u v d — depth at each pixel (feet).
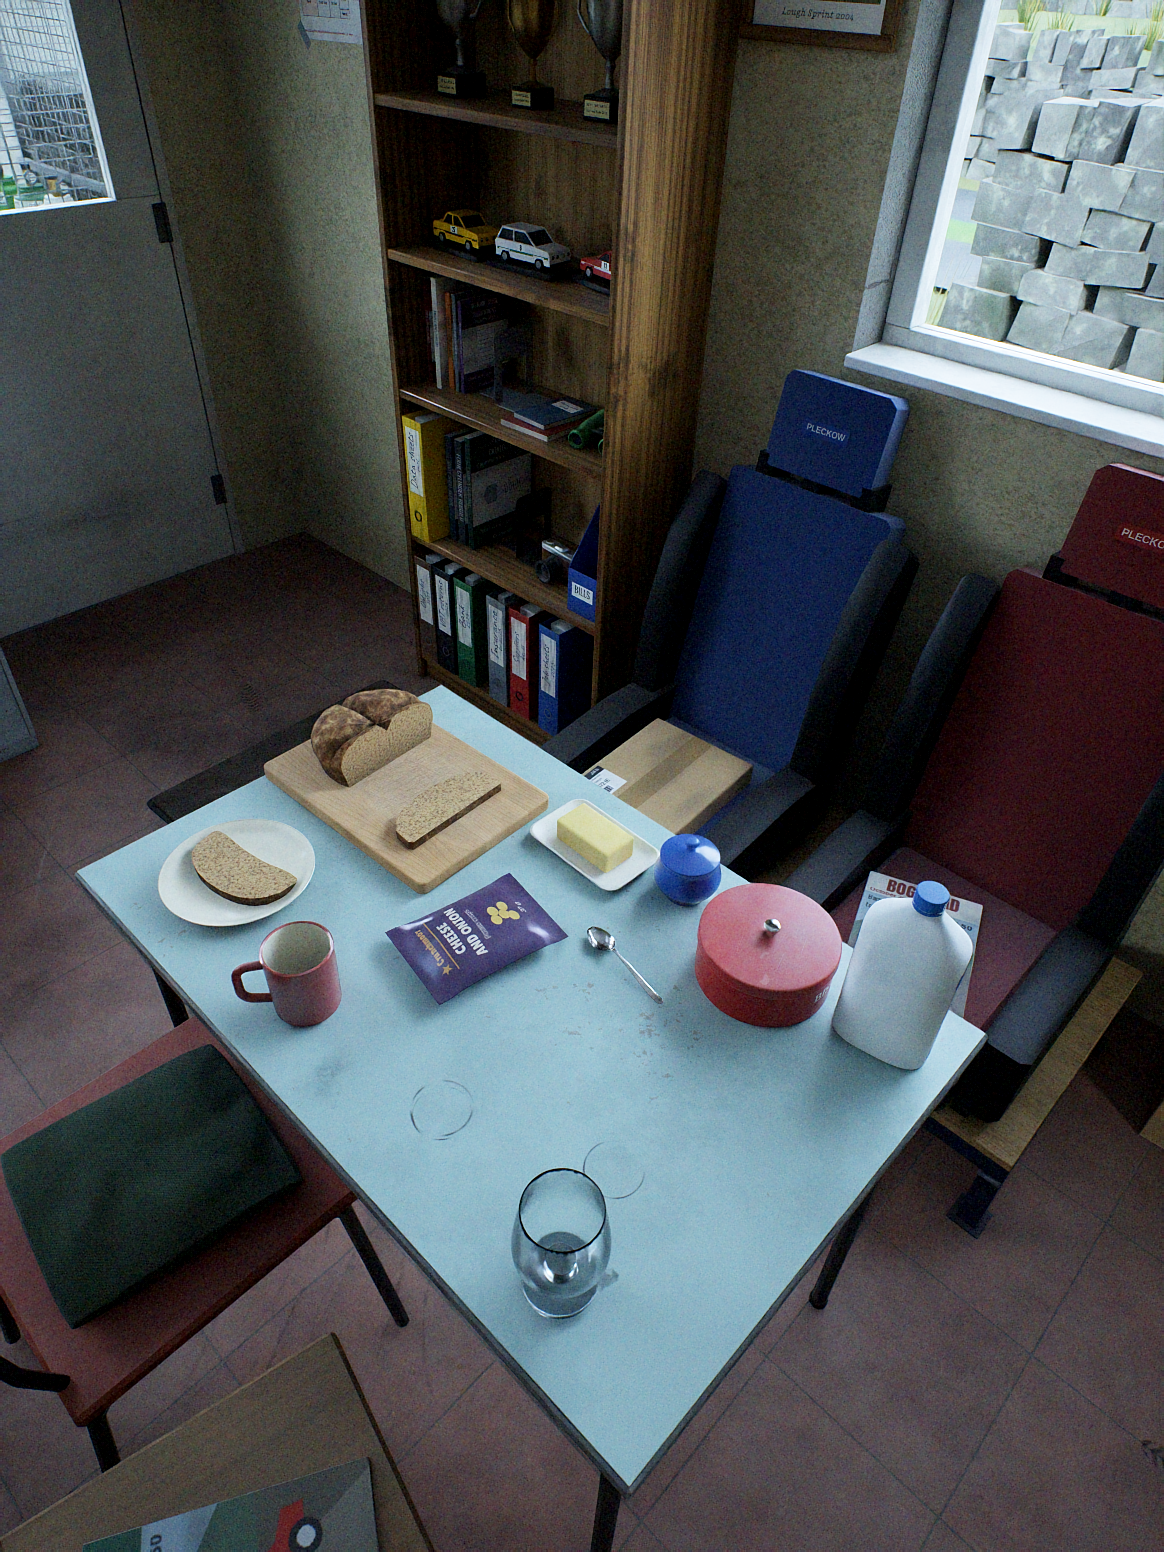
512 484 8.571
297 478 11.680
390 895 4.338
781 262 6.282
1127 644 5.363
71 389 9.479
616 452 6.769
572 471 8.382
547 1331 2.999
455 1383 5.043
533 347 8.056
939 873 6.321
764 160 6.063
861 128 5.592
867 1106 3.614
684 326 6.672
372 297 9.241
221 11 8.918
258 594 10.947
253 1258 4.039
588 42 6.496
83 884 4.355
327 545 11.865
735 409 7.012
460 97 6.651
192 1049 4.781
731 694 7.143
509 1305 3.053
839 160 5.754
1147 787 5.467
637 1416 2.833
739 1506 4.680
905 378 5.974
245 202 9.837
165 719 9.179
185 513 10.908
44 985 6.850
